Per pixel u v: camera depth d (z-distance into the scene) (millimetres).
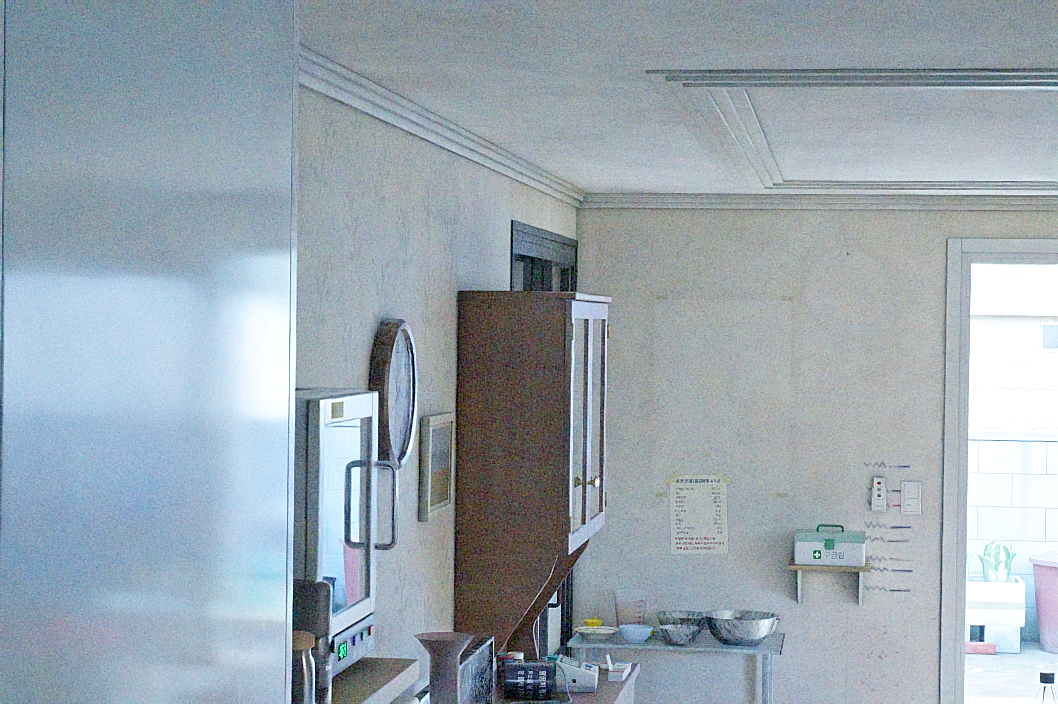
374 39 3691
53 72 1139
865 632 7873
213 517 1441
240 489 1505
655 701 7988
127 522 1268
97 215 1209
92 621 1212
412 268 5001
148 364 1302
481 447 5583
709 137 5323
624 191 7840
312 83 3994
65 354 1163
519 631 6396
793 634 7912
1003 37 3555
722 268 7935
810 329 7890
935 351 7826
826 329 7882
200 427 1409
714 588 7952
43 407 1132
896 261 7842
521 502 5569
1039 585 12185
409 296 4972
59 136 1149
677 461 7967
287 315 1624
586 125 5242
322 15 3408
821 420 7888
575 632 8029
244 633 1521
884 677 7865
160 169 1319
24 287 1104
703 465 7953
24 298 1104
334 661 2913
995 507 12604
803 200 7861
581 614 8025
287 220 1620
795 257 7895
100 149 1212
